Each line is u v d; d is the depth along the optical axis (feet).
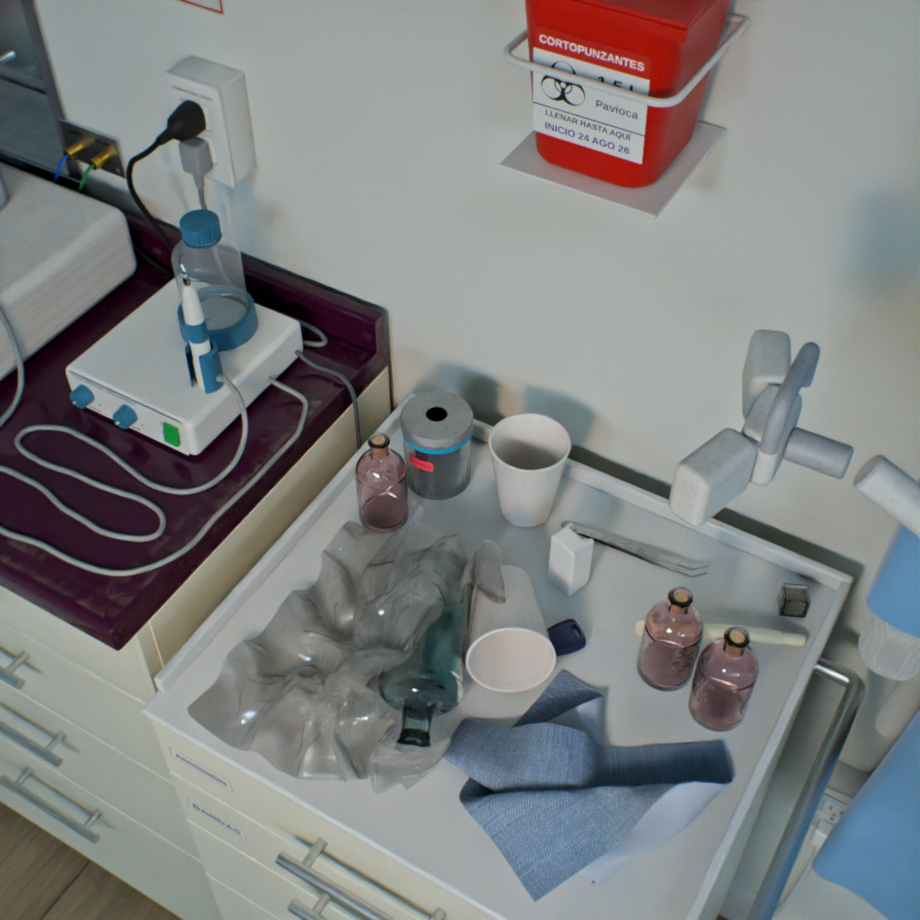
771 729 3.486
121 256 4.484
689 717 3.513
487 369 4.273
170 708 3.532
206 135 4.031
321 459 4.287
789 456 2.209
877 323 3.303
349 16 3.574
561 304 3.879
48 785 5.401
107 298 4.568
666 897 3.146
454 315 4.180
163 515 3.804
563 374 4.085
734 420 3.812
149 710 3.528
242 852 3.964
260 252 4.519
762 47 2.963
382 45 3.579
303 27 3.695
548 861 3.170
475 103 3.537
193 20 3.921
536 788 3.249
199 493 3.891
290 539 3.900
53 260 4.212
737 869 5.635
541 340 4.034
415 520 4.028
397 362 4.515
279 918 4.227
